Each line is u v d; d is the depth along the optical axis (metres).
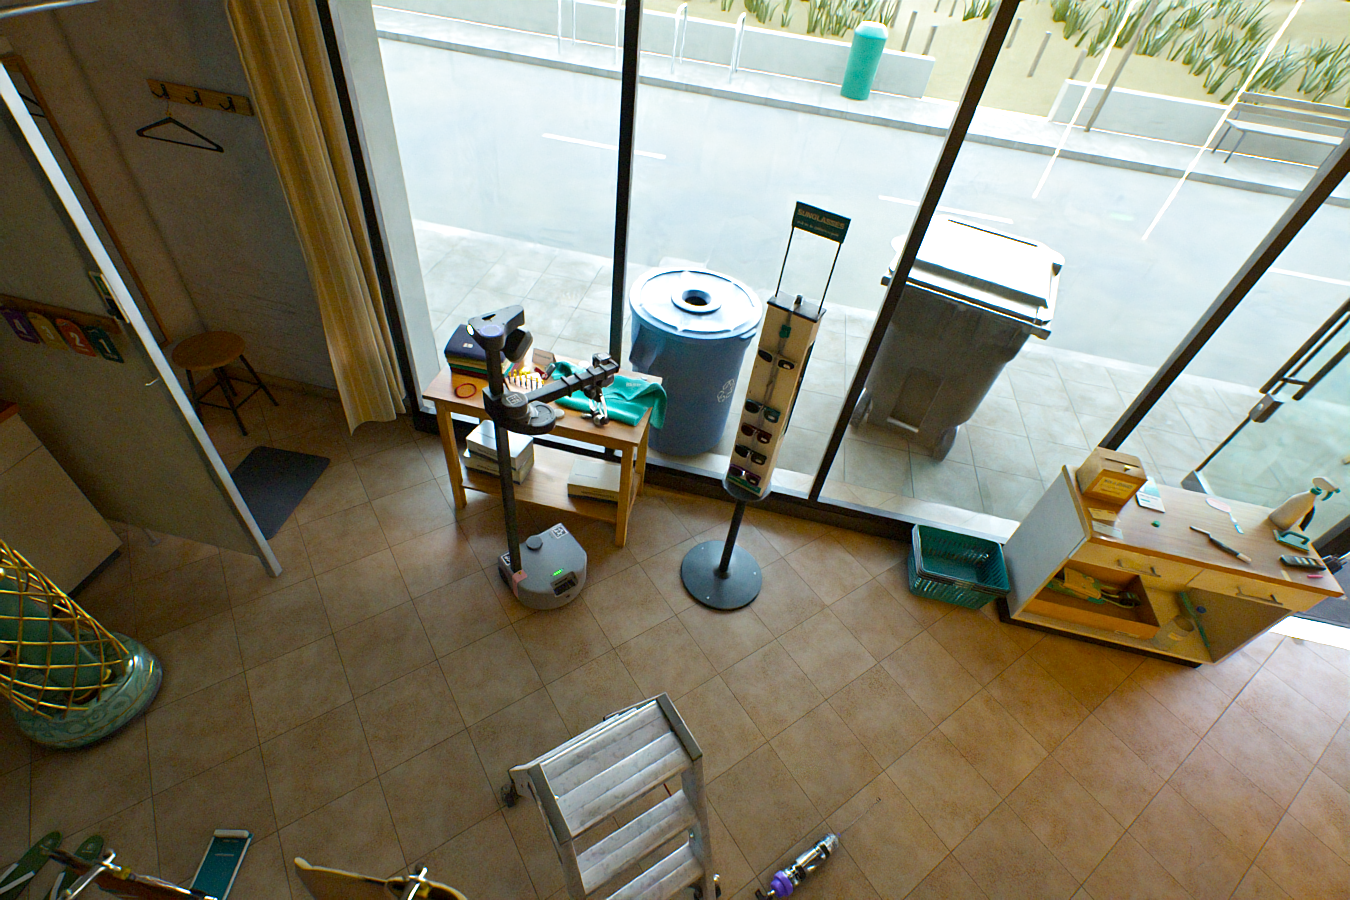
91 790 2.161
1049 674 2.860
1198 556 2.439
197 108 2.638
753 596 2.976
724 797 2.350
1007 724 2.668
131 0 2.398
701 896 2.025
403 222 2.999
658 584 2.993
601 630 2.790
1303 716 2.838
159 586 2.726
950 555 3.188
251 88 2.185
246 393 3.640
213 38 2.428
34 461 2.315
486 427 3.108
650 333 3.106
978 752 2.570
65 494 2.453
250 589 2.759
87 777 2.187
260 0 2.050
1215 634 2.879
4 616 1.817
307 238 2.631
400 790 2.257
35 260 1.812
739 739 2.509
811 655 2.807
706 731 2.518
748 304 3.268
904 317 3.360
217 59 2.480
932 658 2.858
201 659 2.519
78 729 2.175
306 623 2.673
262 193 2.849
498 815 2.232
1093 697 2.800
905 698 2.706
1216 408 4.553
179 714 2.364
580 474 3.076
